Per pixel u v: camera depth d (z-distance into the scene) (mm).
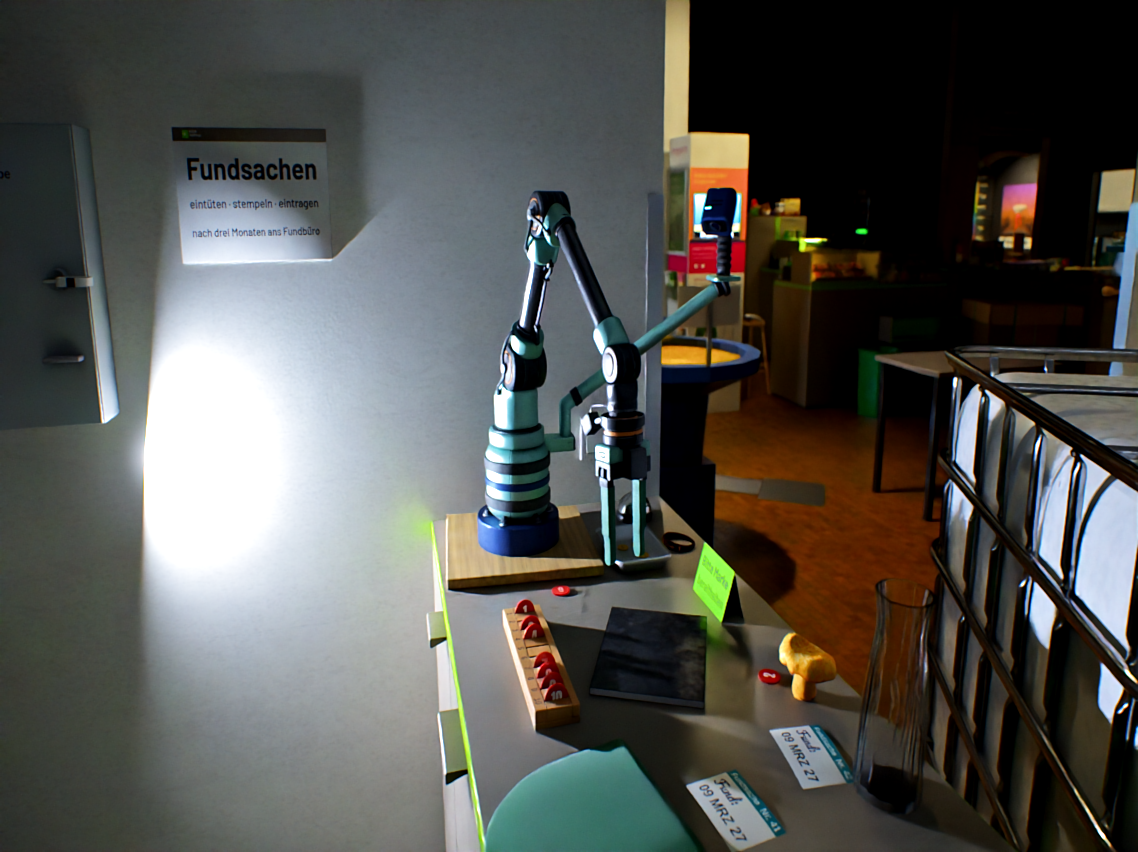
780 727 966
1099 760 1099
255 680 1609
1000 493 1501
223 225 1438
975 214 19373
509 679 1076
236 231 1446
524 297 1335
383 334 1560
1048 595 1224
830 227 15281
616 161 1633
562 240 1190
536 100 1564
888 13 13173
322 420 1556
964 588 1761
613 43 1588
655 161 1657
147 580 1513
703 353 4217
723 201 1425
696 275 6689
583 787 851
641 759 912
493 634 1194
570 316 1664
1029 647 1371
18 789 1512
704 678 1053
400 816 1758
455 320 1596
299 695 1641
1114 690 1065
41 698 1495
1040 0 11907
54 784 1530
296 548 1585
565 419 1501
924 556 3960
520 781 871
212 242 1438
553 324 1657
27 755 1506
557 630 1205
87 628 1497
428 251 1557
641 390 1741
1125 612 1043
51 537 1450
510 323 1630
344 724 1681
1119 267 8581
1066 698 1214
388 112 1489
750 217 9494
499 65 1532
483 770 895
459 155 1541
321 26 1430
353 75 1460
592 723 979
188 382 1472
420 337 1582
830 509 4627
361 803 1725
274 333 1501
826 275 7032
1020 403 1369
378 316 1551
